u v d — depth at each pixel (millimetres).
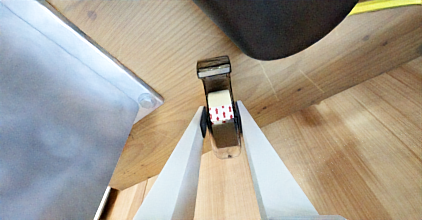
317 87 188
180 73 172
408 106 152
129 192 349
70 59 143
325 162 165
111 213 345
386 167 138
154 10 132
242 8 71
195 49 155
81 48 143
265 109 209
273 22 74
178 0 128
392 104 160
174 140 248
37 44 127
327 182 155
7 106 98
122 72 160
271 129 225
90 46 142
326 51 159
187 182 77
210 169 250
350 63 169
